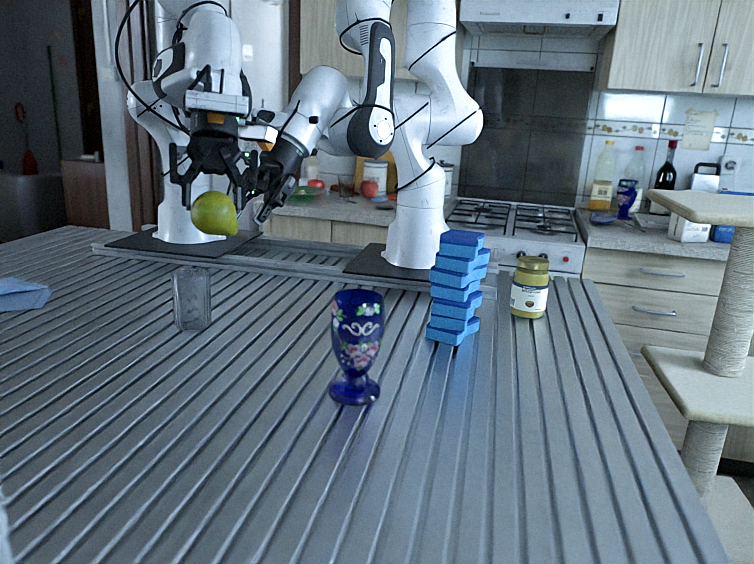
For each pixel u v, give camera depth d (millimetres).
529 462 721
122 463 682
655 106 2348
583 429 802
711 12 1948
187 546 561
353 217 2149
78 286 1248
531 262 1171
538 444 760
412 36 1287
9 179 3410
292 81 2655
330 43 2270
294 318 1142
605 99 2384
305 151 1139
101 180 3146
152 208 3115
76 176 3176
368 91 1122
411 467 698
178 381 871
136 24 2814
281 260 1412
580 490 693
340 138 1156
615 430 804
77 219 3252
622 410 859
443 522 610
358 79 2597
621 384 940
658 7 1979
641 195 2373
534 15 1940
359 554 561
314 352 994
